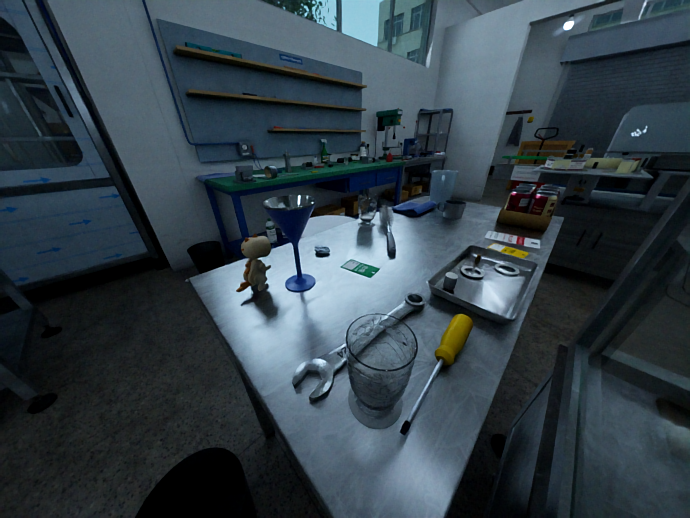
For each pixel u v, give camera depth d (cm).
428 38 347.1
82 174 156.5
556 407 46.4
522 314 39.3
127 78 145.4
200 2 156.6
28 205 145.4
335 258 59.6
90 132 152.6
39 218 150.3
